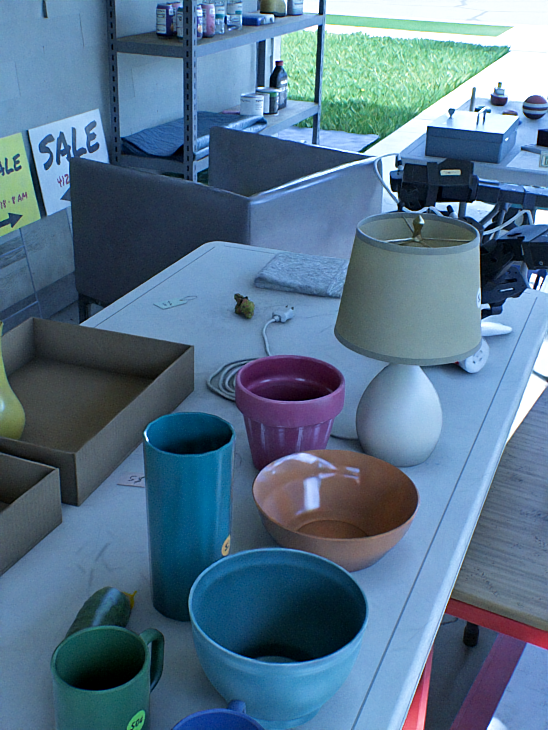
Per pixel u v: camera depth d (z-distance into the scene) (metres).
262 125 4.301
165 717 0.891
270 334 1.700
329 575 0.935
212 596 0.926
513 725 1.551
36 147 3.360
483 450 1.353
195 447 1.015
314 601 0.951
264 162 3.190
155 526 0.972
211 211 2.626
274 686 0.817
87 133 3.641
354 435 1.380
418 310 1.167
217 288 1.898
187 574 0.981
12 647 0.968
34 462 1.143
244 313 1.765
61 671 0.838
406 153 3.023
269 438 1.230
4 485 1.175
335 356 1.624
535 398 3.170
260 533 1.156
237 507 1.205
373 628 1.010
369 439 1.294
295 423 1.201
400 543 1.147
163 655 0.885
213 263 2.031
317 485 1.189
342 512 1.183
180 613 1.003
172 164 3.752
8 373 1.503
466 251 1.167
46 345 1.553
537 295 1.918
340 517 1.177
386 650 0.980
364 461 1.181
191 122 3.653
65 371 1.526
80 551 1.114
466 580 1.245
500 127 2.965
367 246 1.181
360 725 0.889
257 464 1.277
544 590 1.232
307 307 1.822
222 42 3.774
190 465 0.925
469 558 1.288
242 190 3.245
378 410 1.277
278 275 1.922
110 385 1.487
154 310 1.784
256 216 2.580
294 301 1.848
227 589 0.941
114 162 3.841
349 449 1.344
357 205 2.972
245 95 4.455
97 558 1.103
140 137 3.880
